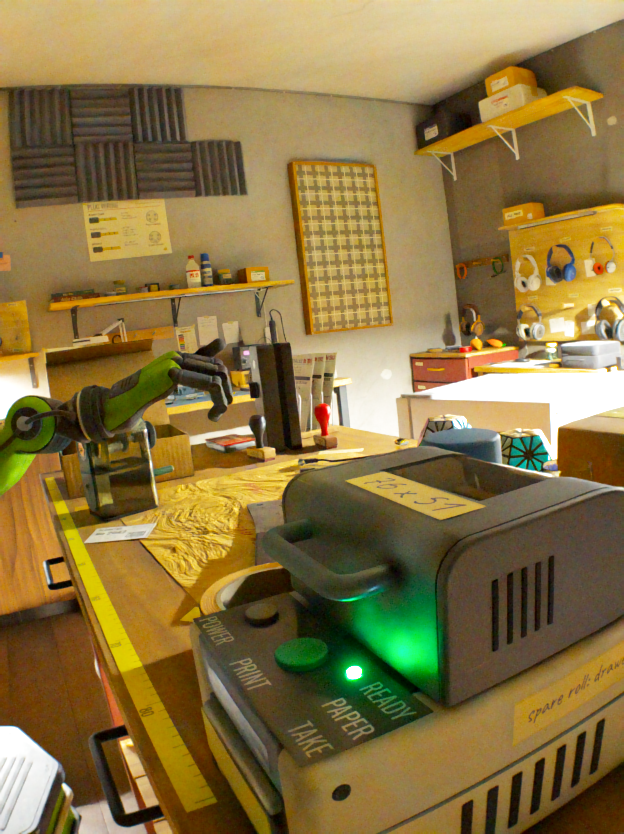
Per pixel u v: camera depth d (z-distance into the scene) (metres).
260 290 3.102
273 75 3.038
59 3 1.970
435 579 0.179
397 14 2.416
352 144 3.485
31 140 2.693
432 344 3.842
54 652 2.089
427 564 0.184
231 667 0.225
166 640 0.434
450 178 3.735
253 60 2.814
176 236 3.073
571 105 2.742
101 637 0.446
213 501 0.801
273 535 0.244
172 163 2.986
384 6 2.334
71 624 2.318
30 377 2.812
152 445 0.808
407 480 0.251
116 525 0.738
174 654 0.412
